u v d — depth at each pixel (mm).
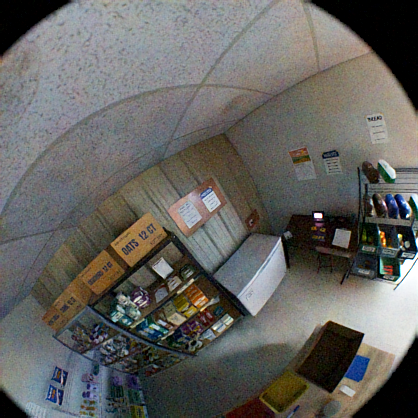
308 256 1456
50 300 766
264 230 2126
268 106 815
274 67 205
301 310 929
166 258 1422
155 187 1332
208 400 417
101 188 795
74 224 871
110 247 933
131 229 898
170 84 272
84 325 955
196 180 1511
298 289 1202
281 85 421
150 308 957
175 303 1133
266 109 865
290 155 1066
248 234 1927
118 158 612
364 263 442
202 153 1503
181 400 472
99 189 779
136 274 1306
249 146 1477
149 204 1323
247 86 429
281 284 1486
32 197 217
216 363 952
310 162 888
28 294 530
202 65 206
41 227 390
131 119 370
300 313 907
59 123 134
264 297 1349
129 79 165
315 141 677
